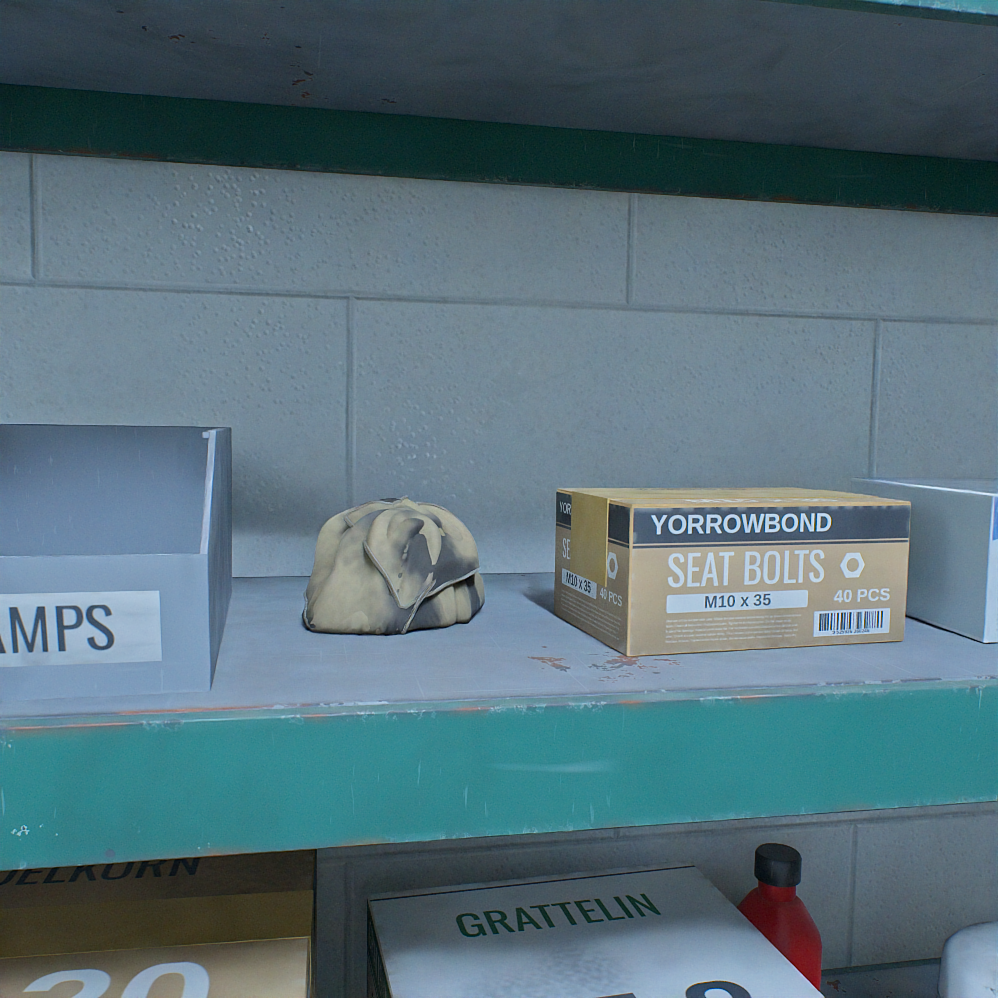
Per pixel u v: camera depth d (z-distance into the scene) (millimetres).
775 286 729
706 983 511
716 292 721
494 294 688
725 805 384
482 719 361
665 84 569
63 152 598
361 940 708
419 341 680
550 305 697
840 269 739
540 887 614
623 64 538
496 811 365
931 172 712
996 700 404
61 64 552
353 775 353
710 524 442
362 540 480
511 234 687
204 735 341
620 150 665
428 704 363
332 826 353
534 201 688
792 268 731
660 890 613
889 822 787
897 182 707
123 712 345
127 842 339
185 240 644
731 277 722
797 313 735
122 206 635
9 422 632
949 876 803
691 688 388
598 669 415
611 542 452
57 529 555
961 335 764
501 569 706
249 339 658
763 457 739
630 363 712
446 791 360
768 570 453
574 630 492
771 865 669
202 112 610
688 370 721
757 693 385
